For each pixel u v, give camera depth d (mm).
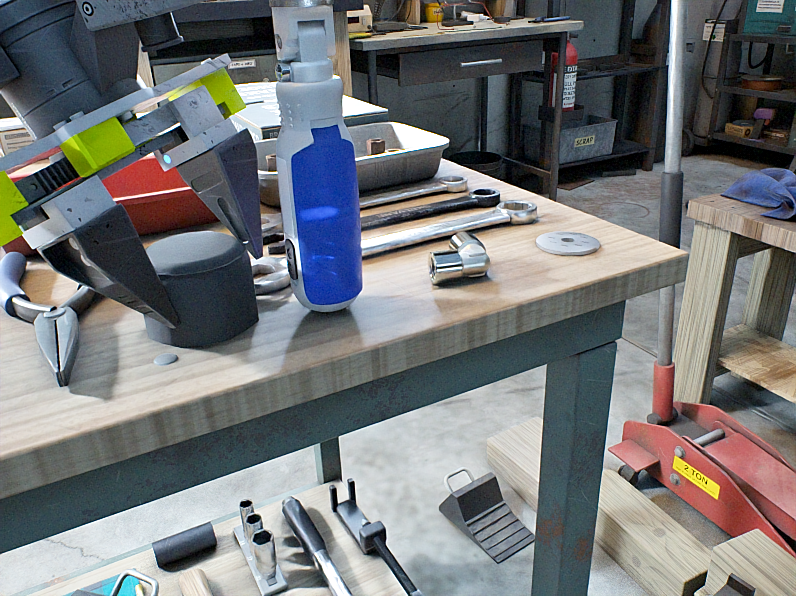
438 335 330
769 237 1280
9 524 289
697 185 3163
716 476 1208
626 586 1154
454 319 335
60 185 300
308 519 948
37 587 912
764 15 3132
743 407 1597
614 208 2916
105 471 301
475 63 2340
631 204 2955
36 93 277
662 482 1334
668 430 1286
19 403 283
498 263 396
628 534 1147
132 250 288
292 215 317
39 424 269
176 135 330
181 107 322
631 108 3572
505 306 346
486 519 1278
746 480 1182
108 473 302
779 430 1514
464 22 2533
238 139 335
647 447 1348
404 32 2365
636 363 1789
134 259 289
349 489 996
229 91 359
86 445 265
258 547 851
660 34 3137
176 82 327
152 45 264
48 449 259
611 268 383
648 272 387
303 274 328
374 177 525
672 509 1310
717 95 3381
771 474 1195
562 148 3100
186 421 282
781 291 1542
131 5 247
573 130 3088
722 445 1255
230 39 2315
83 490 299
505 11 2721
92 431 265
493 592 1153
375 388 356
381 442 1532
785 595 915
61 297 377
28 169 643
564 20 2560
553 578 516
